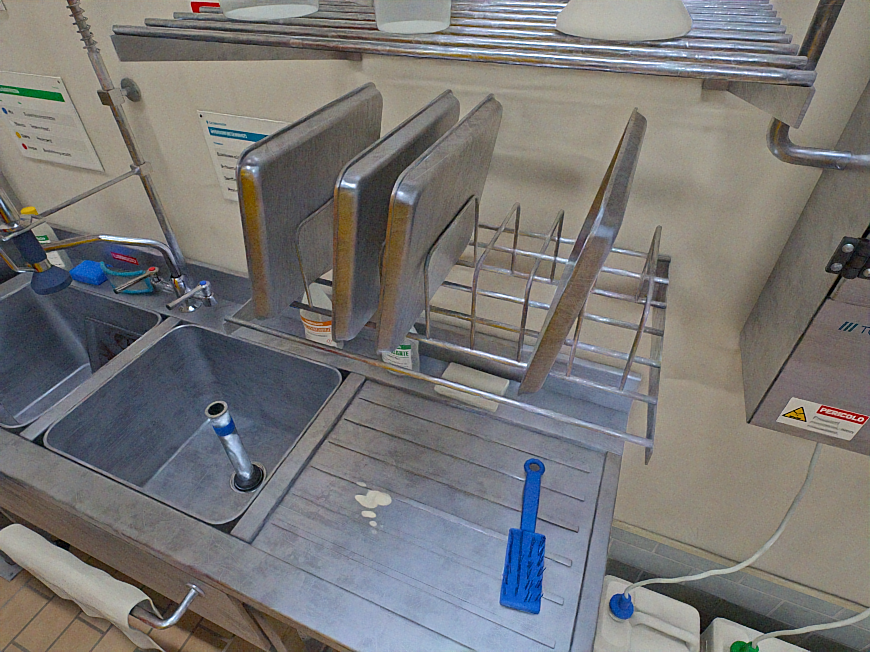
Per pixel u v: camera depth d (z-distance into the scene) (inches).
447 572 30.68
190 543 31.95
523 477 35.48
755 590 47.39
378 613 28.54
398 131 21.66
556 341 19.06
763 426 26.36
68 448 41.13
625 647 44.50
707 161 26.90
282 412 52.11
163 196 46.87
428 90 30.60
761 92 16.12
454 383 22.61
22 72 44.13
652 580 40.90
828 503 37.84
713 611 52.31
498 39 14.47
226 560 31.07
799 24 22.11
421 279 23.26
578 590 29.71
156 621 32.05
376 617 28.38
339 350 24.47
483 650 27.41
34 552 35.21
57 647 58.71
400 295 21.11
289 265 25.36
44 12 38.92
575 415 39.29
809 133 24.37
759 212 27.41
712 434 38.22
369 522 33.12
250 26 17.29
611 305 34.78
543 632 28.03
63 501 34.48
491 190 33.04
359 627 28.00
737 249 29.08
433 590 29.74
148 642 36.49
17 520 60.85
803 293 23.50
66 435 40.86
